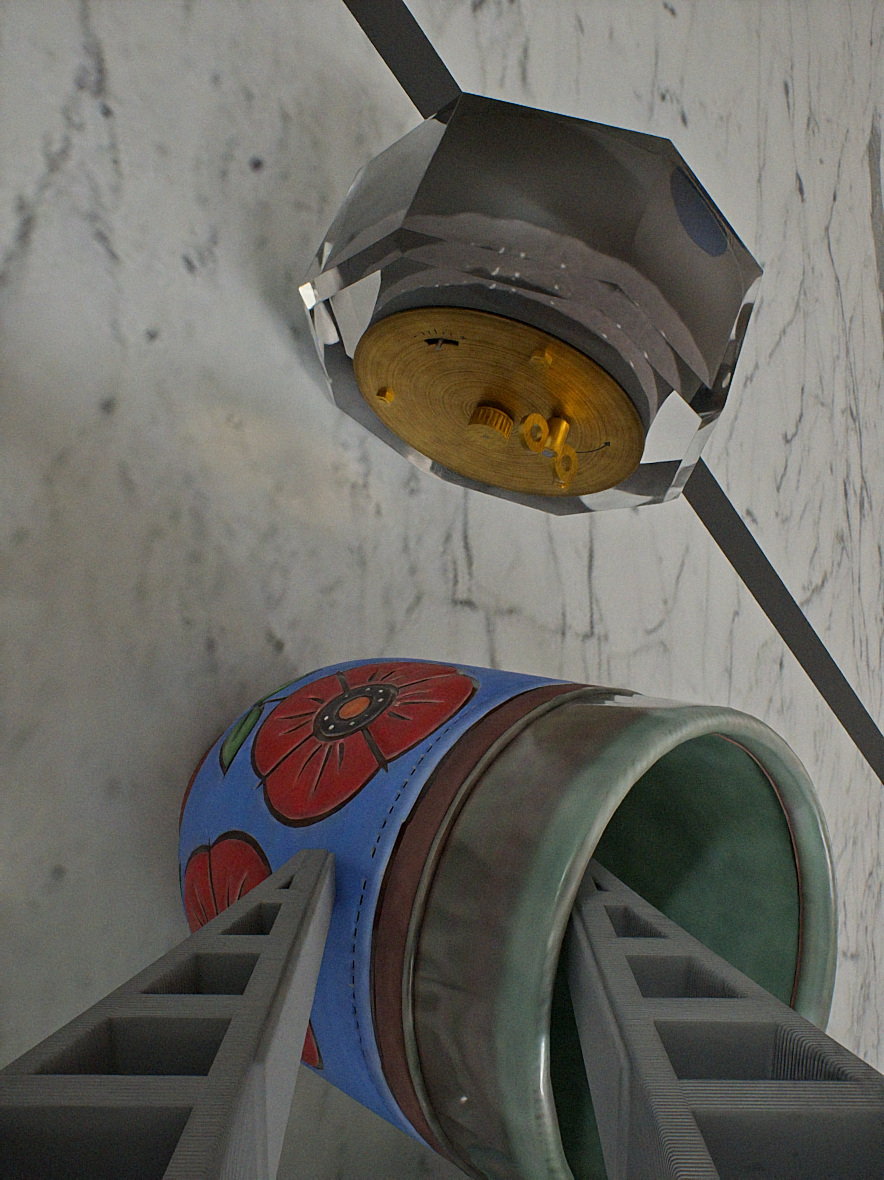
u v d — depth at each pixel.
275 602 0.219
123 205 0.196
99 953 0.189
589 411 0.185
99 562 0.190
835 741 0.413
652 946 0.094
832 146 0.425
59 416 0.186
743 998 0.084
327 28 0.233
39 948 0.181
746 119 0.373
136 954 0.194
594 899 0.106
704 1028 0.080
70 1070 0.076
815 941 0.141
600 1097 0.084
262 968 0.089
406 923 0.112
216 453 0.209
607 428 0.189
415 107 0.252
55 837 0.183
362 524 0.237
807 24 0.411
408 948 0.111
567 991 0.171
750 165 0.374
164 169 0.202
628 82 0.319
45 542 0.183
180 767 0.201
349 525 0.234
